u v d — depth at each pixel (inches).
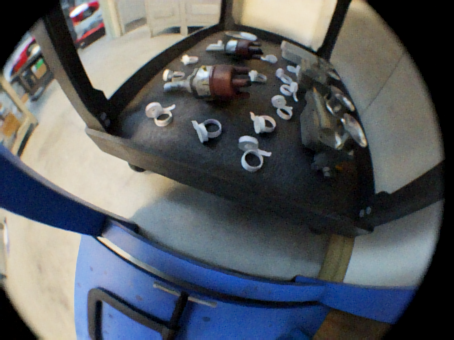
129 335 5.33
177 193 17.59
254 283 8.28
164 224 16.37
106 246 8.30
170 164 8.77
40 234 13.45
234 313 6.84
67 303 9.50
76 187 17.35
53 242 13.64
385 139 7.41
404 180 4.29
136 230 15.66
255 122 11.92
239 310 6.92
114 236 9.06
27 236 12.18
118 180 17.93
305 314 6.25
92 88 7.69
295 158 11.47
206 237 16.03
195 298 6.75
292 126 12.63
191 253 15.39
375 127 9.20
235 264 15.02
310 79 11.62
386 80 4.59
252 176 10.86
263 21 32.33
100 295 6.04
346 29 7.79
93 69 31.67
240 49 13.93
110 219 9.93
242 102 13.35
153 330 5.45
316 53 19.22
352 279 7.36
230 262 15.10
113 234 9.10
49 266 11.56
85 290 6.38
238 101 13.37
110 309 6.16
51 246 13.25
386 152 7.35
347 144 7.41
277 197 7.75
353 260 8.82
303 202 7.64
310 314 6.16
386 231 5.56
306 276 12.73
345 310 3.77
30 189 2.72
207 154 11.36
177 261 8.78
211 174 8.11
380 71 5.02
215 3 21.15
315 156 11.29
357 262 8.03
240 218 16.77
